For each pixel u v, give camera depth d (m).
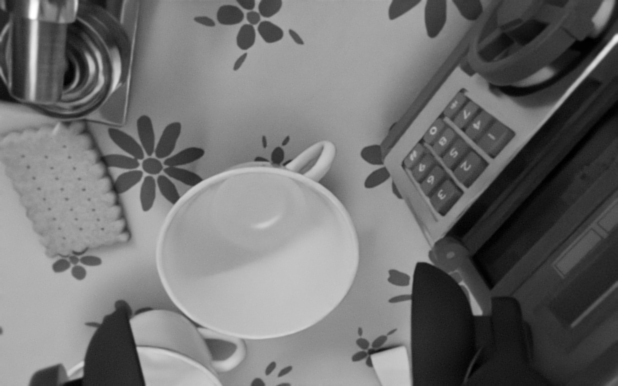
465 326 0.117
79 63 0.234
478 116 0.203
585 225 0.148
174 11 0.253
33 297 0.317
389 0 0.260
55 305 0.321
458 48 0.270
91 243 0.297
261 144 0.288
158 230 0.305
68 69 0.238
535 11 0.184
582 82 0.167
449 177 0.205
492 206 0.184
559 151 0.173
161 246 0.236
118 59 0.251
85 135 0.271
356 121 0.287
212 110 0.277
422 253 0.330
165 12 0.253
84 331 0.332
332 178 0.301
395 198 0.310
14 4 0.187
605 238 0.137
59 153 0.272
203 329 0.319
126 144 0.280
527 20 0.186
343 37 0.266
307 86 0.276
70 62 0.237
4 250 0.301
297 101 0.279
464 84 0.231
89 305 0.323
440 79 0.269
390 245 0.325
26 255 0.304
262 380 0.364
